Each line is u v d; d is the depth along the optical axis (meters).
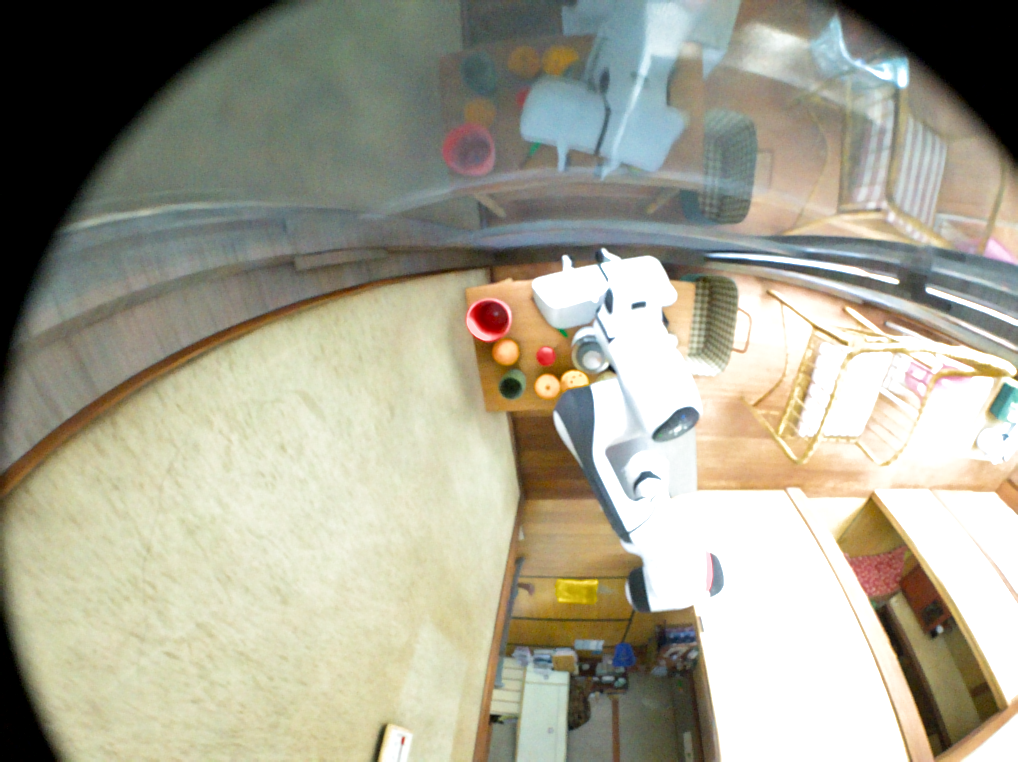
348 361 0.379
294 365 0.280
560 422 0.418
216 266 0.118
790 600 1.145
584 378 0.781
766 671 0.934
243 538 0.222
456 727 0.710
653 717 3.524
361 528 0.431
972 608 0.799
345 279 0.312
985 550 1.004
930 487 1.546
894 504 1.512
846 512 1.809
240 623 0.204
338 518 0.378
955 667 1.610
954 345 0.832
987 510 1.271
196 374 0.158
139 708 0.079
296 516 0.299
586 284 0.367
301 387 0.296
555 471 1.728
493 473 1.222
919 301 0.211
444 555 0.750
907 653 2.012
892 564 2.095
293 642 0.270
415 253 0.474
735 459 1.584
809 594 1.148
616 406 0.398
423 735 0.533
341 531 0.384
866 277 0.300
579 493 1.831
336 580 0.365
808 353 0.819
